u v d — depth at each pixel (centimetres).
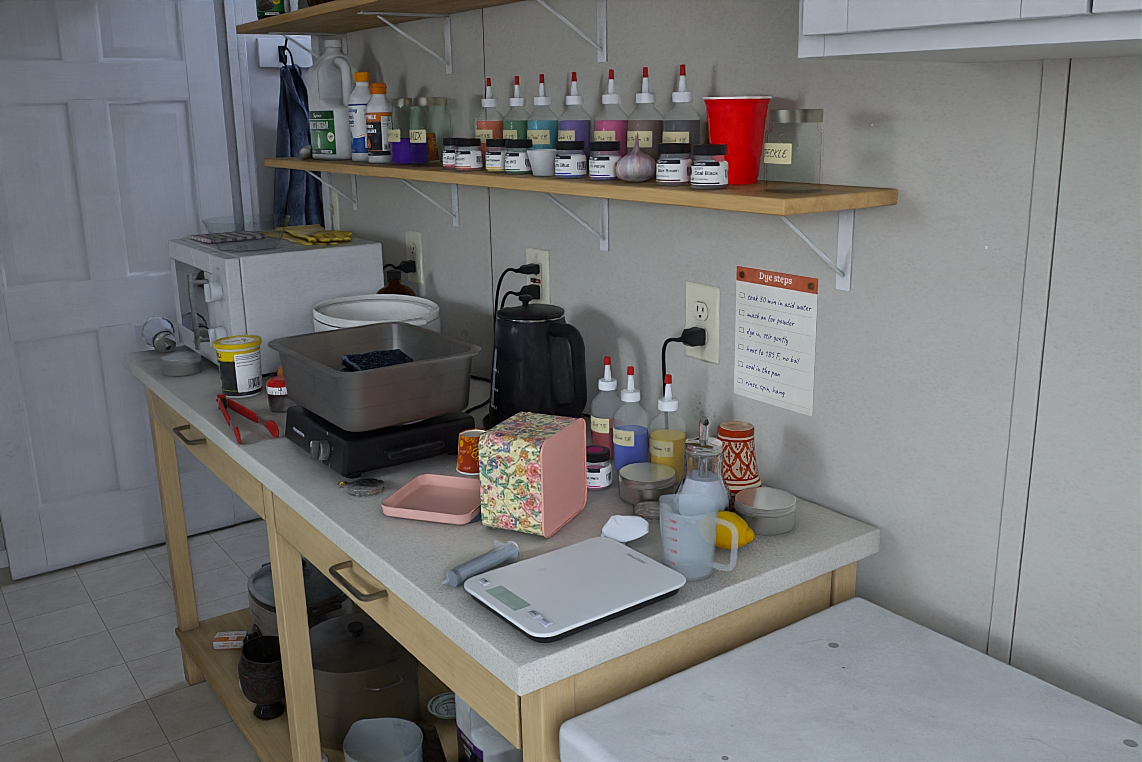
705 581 122.4
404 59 229.0
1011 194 115.2
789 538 134.0
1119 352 107.9
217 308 219.1
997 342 119.8
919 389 130.0
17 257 309.5
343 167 215.0
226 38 338.3
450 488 153.9
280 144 354.3
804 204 118.0
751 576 123.4
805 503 145.7
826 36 98.3
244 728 220.5
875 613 124.0
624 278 176.4
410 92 229.2
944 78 119.7
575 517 142.4
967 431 125.2
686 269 162.9
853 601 127.1
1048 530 118.2
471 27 203.6
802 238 130.5
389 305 217.9
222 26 337.1
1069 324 112.1
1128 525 110.2
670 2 155.6
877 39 93.6
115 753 238.1
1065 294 111.9
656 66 160.7
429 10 200.4
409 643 137.2
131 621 301.5
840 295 138.1
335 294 224.6
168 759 235.8
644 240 170.3
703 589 120.3
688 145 136.6
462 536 136.7
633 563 123.0
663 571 120.7
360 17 211.4
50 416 324.3
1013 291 117.0
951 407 126.5
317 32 247.2
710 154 129.4
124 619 302.8
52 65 304.8
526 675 104.9
